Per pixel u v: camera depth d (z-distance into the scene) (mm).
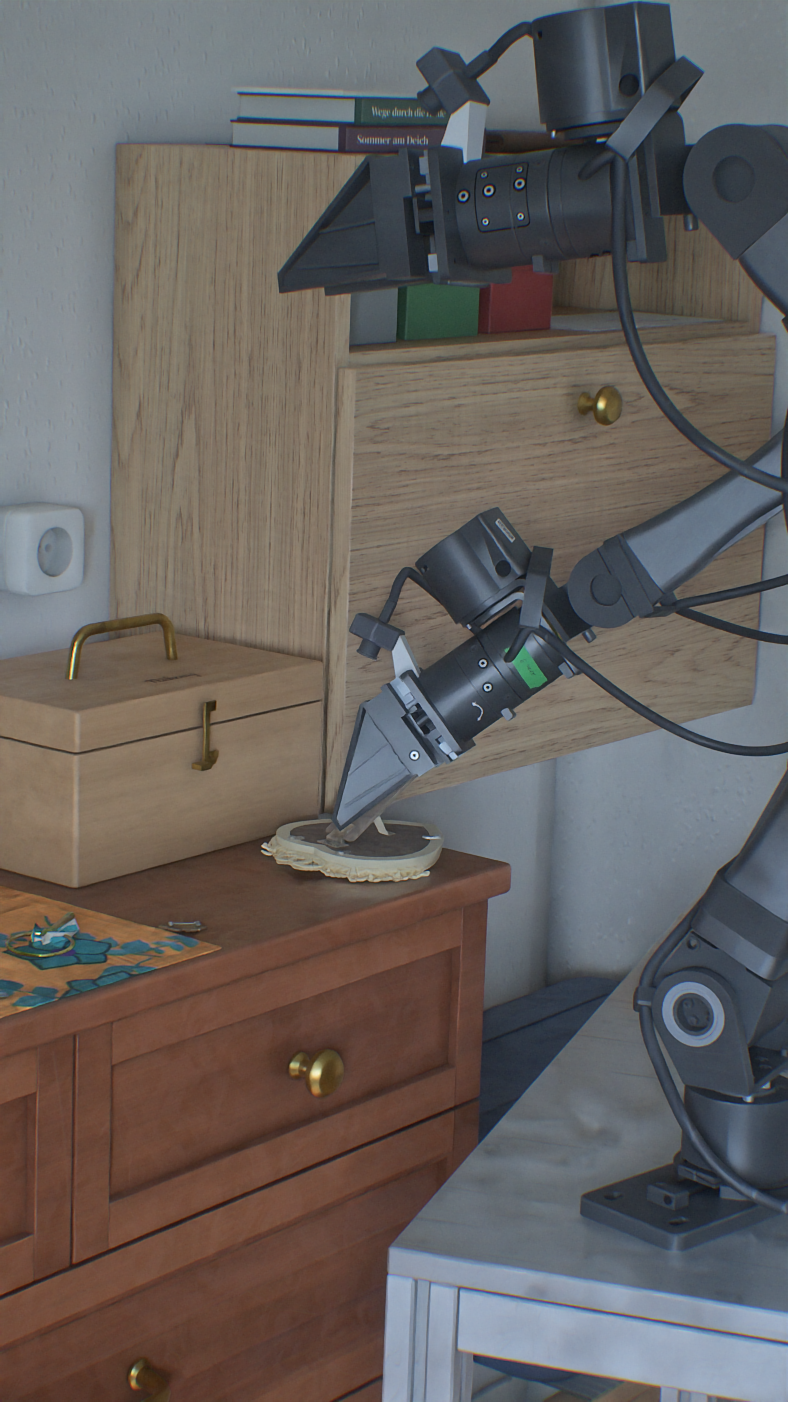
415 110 2321
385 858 2076
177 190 2291
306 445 2247
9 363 2274
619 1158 1695
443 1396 1559
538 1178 1659
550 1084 1817
